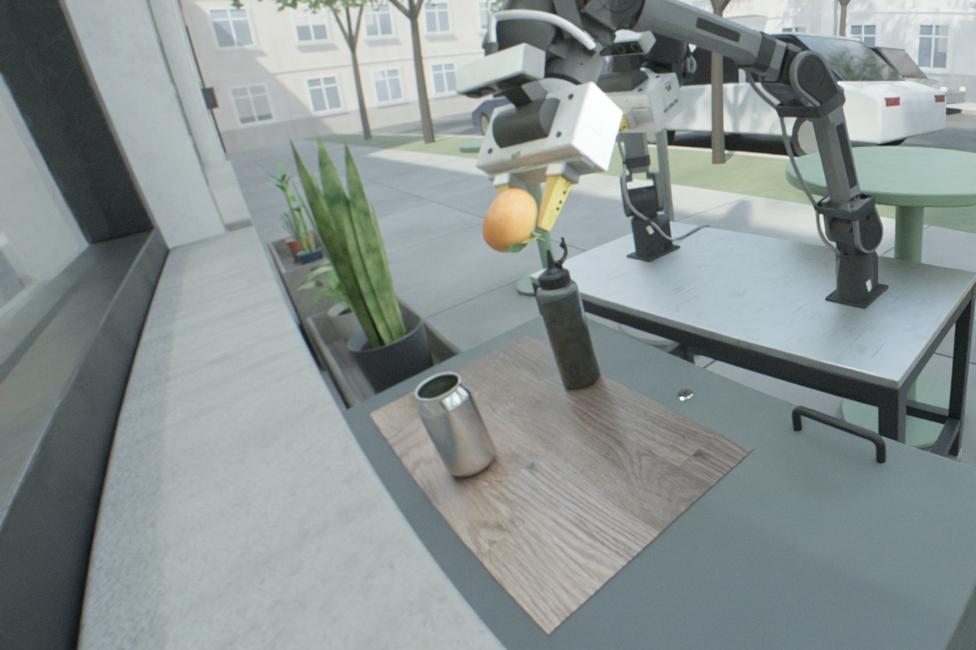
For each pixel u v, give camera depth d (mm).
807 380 738
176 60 910
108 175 227
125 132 244
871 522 496
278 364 169
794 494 520
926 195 949
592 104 378
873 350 747
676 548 433
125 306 157
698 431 590
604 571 391
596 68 421
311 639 75
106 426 99
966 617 504
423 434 491
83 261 186
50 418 72
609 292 853
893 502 524
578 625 338
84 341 109
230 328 188
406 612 92
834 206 832
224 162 1080
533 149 360
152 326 172
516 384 619
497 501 432
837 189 784
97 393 102
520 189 388
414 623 90
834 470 560
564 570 381
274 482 111
